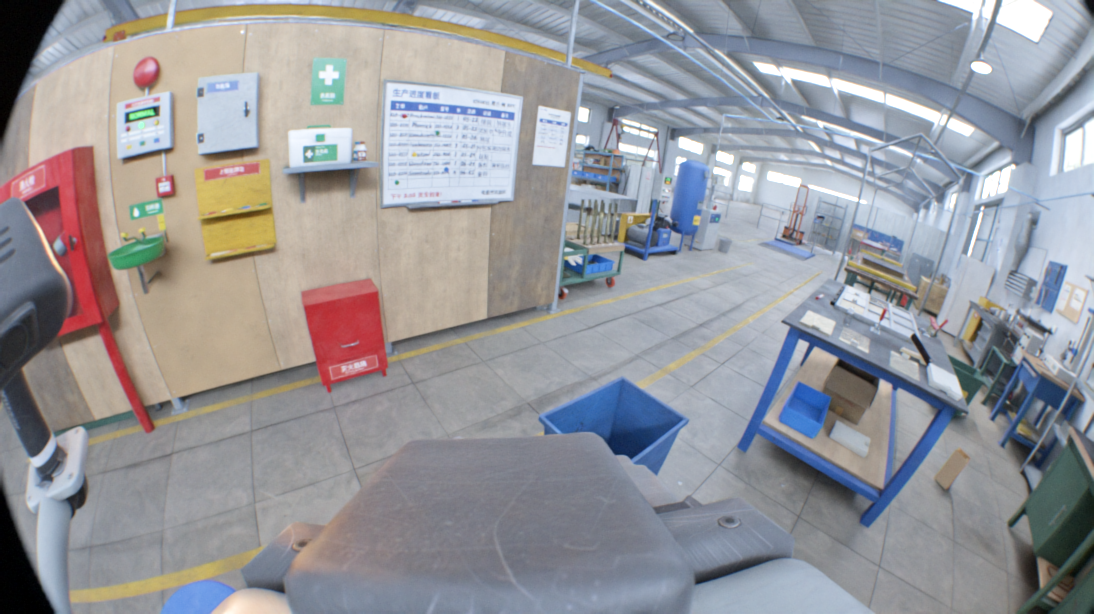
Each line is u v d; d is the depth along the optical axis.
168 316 1.114
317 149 1.244
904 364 1.163
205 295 1.248
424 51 1.564
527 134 2.250
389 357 2.174
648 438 1.452
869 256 3.873
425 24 5.630
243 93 0.995
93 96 0.444
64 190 0.421
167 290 1.081
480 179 2.150
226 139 1.027
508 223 2.453
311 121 1.346
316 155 1.253
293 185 1.415
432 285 2.234
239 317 1.421
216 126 0.968
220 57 0.884
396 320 2.141
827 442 1.536
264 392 1.609
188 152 0.963
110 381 0.883
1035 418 1.599
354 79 1.396
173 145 0.886
